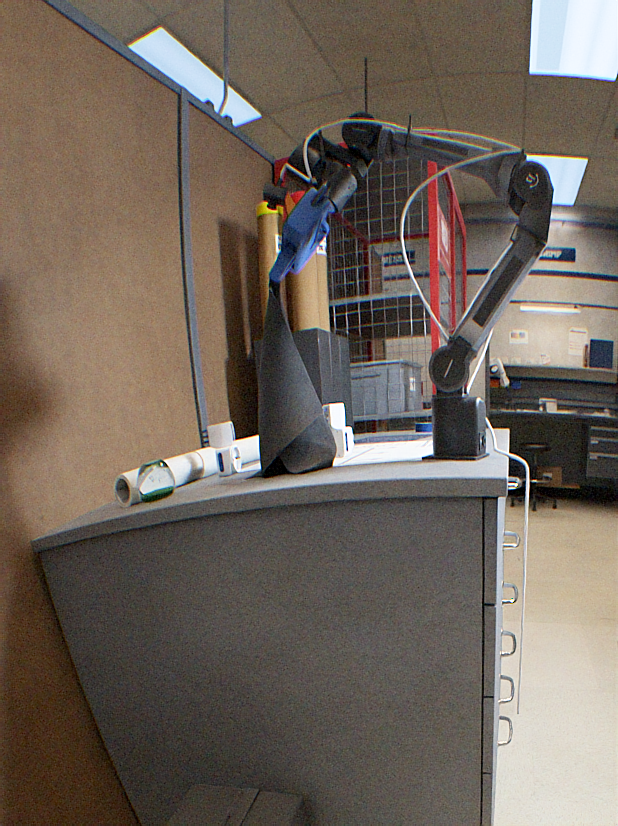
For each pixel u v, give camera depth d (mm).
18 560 584
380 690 698
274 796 739
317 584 620
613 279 3968
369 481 533
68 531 584
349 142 426
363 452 859
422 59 1489
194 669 713
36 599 639
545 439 4996
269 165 1051
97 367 675
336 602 632
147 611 664
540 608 2549
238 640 677
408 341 2741
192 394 1013
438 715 710
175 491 701
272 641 673
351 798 817
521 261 526
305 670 693
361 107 1915
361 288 2078
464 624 631
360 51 1363
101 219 543
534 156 2657
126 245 637
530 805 1388
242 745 784
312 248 569
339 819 848
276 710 737
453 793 785
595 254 3852
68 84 315
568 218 3509
